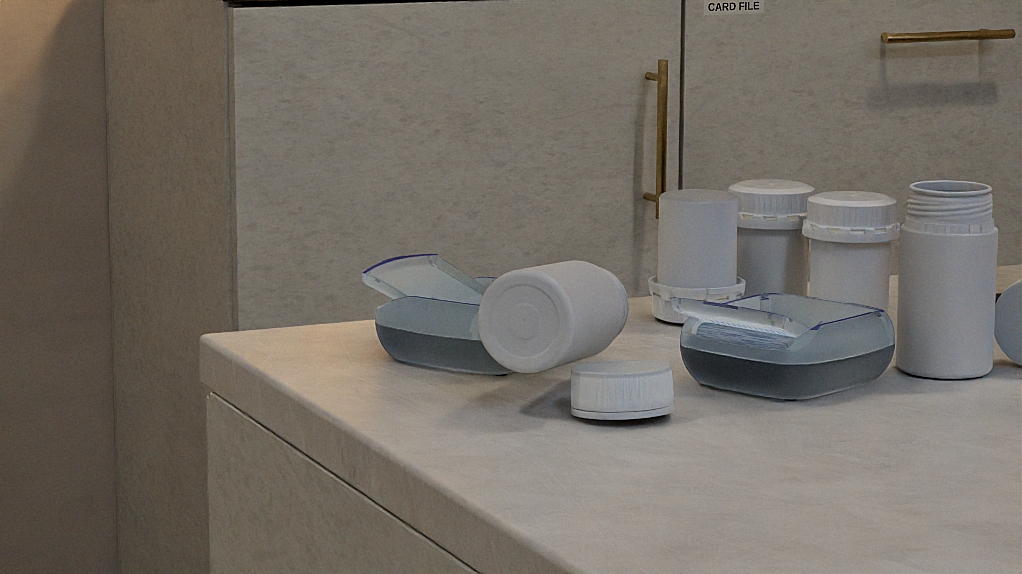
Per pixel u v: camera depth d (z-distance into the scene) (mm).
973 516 1039
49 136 2858
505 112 2576
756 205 1452
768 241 1457
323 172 2503
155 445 2790
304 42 2471
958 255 1276
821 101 2733
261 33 2451
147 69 2708
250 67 2452
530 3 2567
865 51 2746
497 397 1250
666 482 1091
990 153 2839
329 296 2529
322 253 2518
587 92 2611
